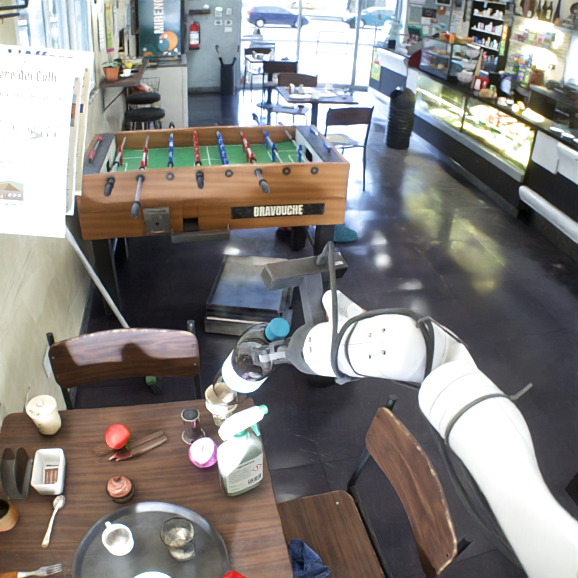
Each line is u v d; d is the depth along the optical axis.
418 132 5.924
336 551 1.219
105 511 0.974
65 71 0.925
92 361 1.406
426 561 0.988
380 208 4.199
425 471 1.069
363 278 3.237
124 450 1.116
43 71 0.910
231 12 7.244
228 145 3.013
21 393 1.487
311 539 1.249
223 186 2.410
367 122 4.148
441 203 4.400
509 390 2.404
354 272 3.293
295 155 2.908
